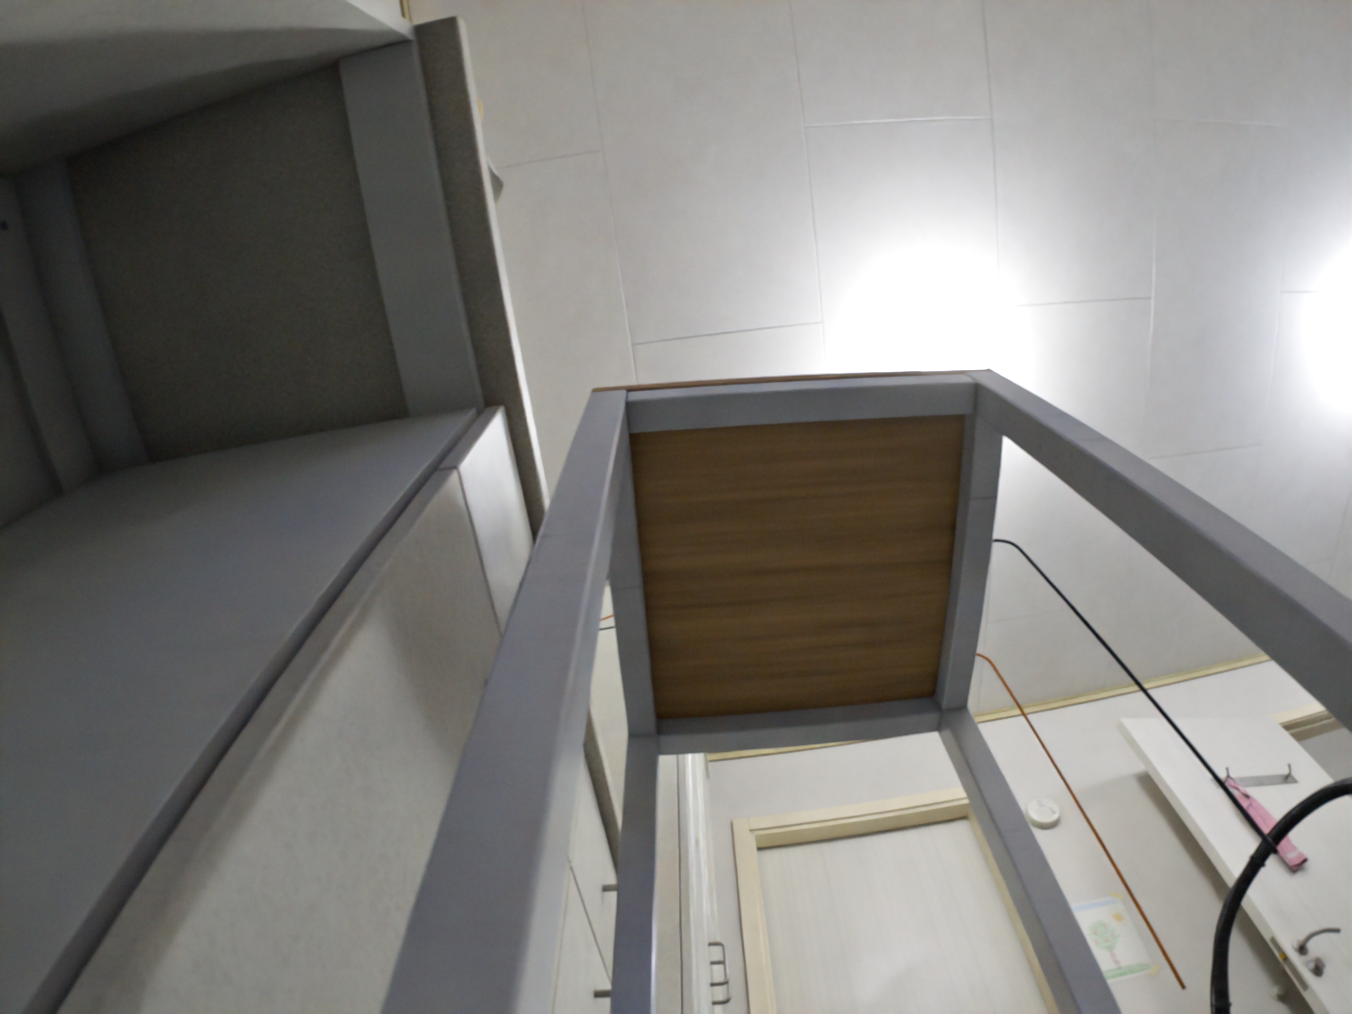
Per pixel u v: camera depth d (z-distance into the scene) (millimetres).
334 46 499
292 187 595
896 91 1948
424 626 421
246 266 622
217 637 318
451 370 649
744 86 1954
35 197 568
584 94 1965
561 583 319
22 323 579
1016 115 1959
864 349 2265
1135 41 1839
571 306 2218
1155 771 2069
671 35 1896
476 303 641
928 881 2250
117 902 179
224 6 354
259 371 663
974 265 2151
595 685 1700
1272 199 2008
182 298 632
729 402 600
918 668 742
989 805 599
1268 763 2087
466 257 625
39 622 356
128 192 588
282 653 305
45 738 249
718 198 2087
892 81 1936
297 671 292
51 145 508
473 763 215
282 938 227
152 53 389
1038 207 2070
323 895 261
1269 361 2240
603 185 2073
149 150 573
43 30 292
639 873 573
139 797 215
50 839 194
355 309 641
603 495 409
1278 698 2514
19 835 196
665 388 626
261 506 490
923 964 1963
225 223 605
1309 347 2211
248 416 681
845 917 2181
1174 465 2409
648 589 703
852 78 1937
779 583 700
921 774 2619
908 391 594
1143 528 363
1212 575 303
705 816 1952
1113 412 2334
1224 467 2410
